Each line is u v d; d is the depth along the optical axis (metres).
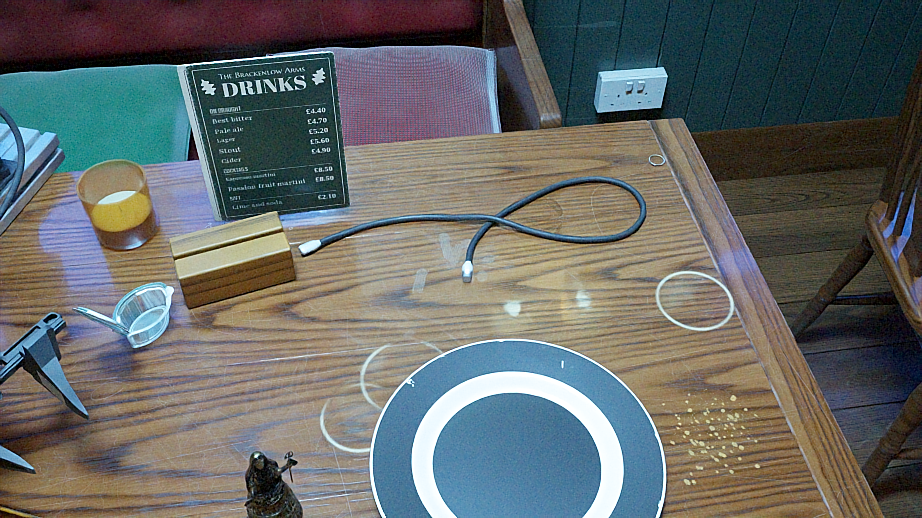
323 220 1.054
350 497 0.814
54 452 0.840
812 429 0.869
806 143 2.157
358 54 1.561
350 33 1.650
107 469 0.829
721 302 0.977
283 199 1.027
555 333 0.945
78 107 1.435
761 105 2.071
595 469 0.828
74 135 1.388
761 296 0.983
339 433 0.859
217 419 0.868
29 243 1.023
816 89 2.059
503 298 0.977
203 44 1.622
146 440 0.851
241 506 0.806
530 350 0.905
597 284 0.992
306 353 0.923
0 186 1.020
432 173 1.112
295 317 0.955
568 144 1.154
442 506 0.800
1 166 1.025
